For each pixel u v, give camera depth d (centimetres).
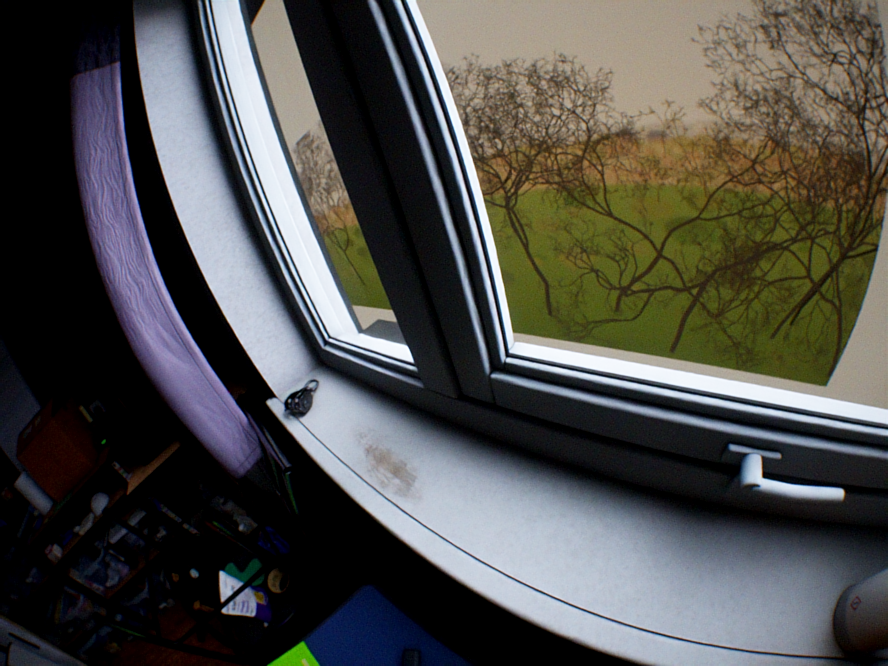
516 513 27.6
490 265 26.2
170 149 34.1
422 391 42.9
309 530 42.3
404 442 42.0
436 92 18.2
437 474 35.5
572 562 20.4
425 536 28.1
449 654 23.5
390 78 17.5
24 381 38.6
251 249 53.7
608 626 13.2
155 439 54.4
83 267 69.4
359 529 110.6
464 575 22.8
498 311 28.4
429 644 25.4
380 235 28.8
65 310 63.2
